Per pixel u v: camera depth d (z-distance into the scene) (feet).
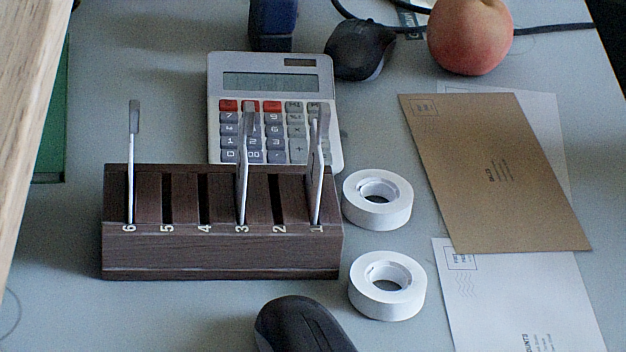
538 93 3.797
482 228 3.254
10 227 1.567
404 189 3.277
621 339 2.971
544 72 3.897
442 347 2.910
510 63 3.926
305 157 3.372
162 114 3.579
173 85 3.701
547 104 3.752
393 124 3.617
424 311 3.003
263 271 3.030
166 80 3.720
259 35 3.739
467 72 3.782
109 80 3.699
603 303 3.068
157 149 3.445
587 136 3.635
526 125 3.649
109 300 2.960
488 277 3.108
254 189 3.092
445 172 3.438
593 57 3.989
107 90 3.657
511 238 3.230
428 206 3.325
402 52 3.935
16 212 1.610
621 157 3.563
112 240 2.937
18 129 1.674
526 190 3.398
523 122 3.660
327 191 3.105
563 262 3.173
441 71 3.862
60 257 3.068
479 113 3.682
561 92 3.813
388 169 3.443
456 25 3.696
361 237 3.205
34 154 1.747
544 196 3.382
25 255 3.066
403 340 2.920
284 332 2.745
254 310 2.966
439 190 3.373
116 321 2.906
